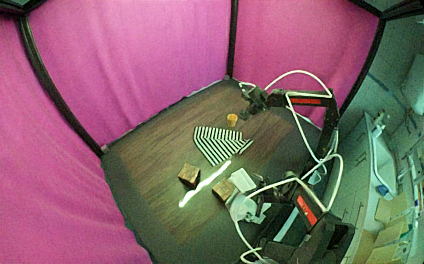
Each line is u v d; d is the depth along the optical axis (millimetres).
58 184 233
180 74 932
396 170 487
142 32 561
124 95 712
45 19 159
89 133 647
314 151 550
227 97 1073
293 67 800
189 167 624
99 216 352
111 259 218
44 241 80
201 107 998
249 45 952
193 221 536
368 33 261
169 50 738
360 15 236
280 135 829
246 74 1157
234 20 835
